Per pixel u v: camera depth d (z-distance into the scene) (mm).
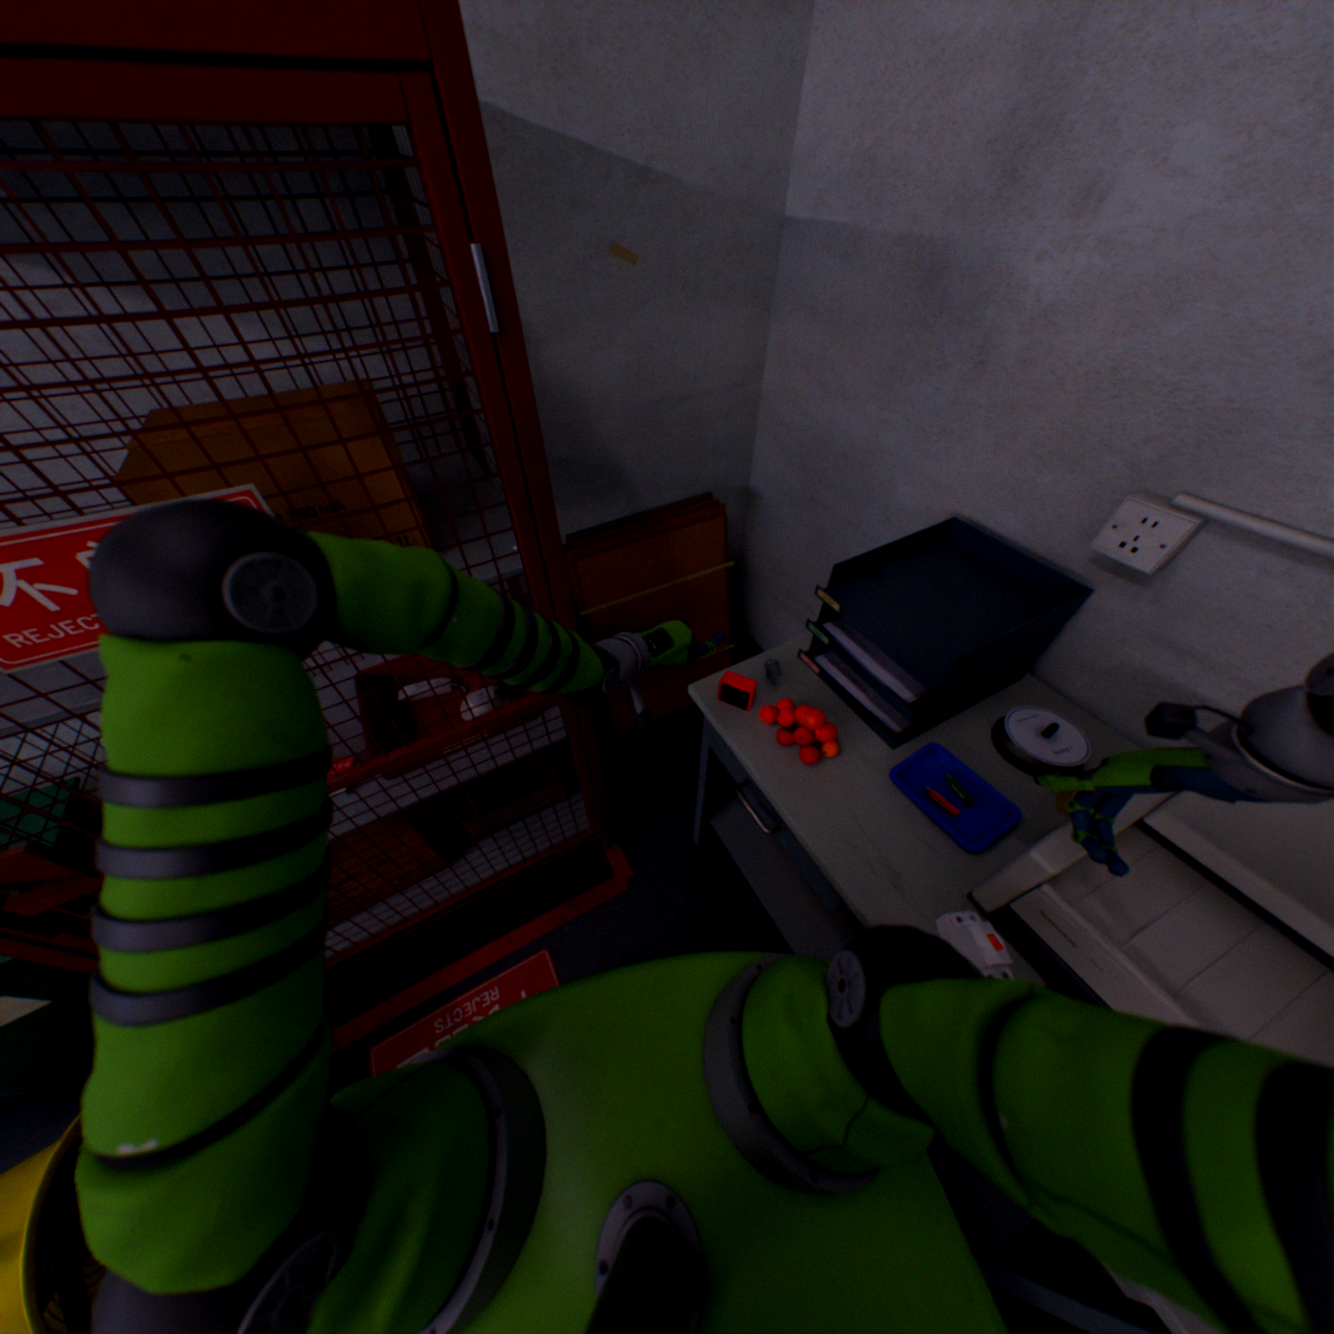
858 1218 441
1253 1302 183
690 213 1054
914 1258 428
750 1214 444
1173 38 623
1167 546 730
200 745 255
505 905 1434
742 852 1339
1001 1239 891
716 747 1034
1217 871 586
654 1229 385
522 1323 415
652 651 696
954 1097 280
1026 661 906
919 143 868
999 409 886
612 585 1480
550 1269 430
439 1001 1284
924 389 990
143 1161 266
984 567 945
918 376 992
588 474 1325
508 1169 426
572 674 532
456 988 1301
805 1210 445
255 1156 282
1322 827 593
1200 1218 193
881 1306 414
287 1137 294
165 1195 262
